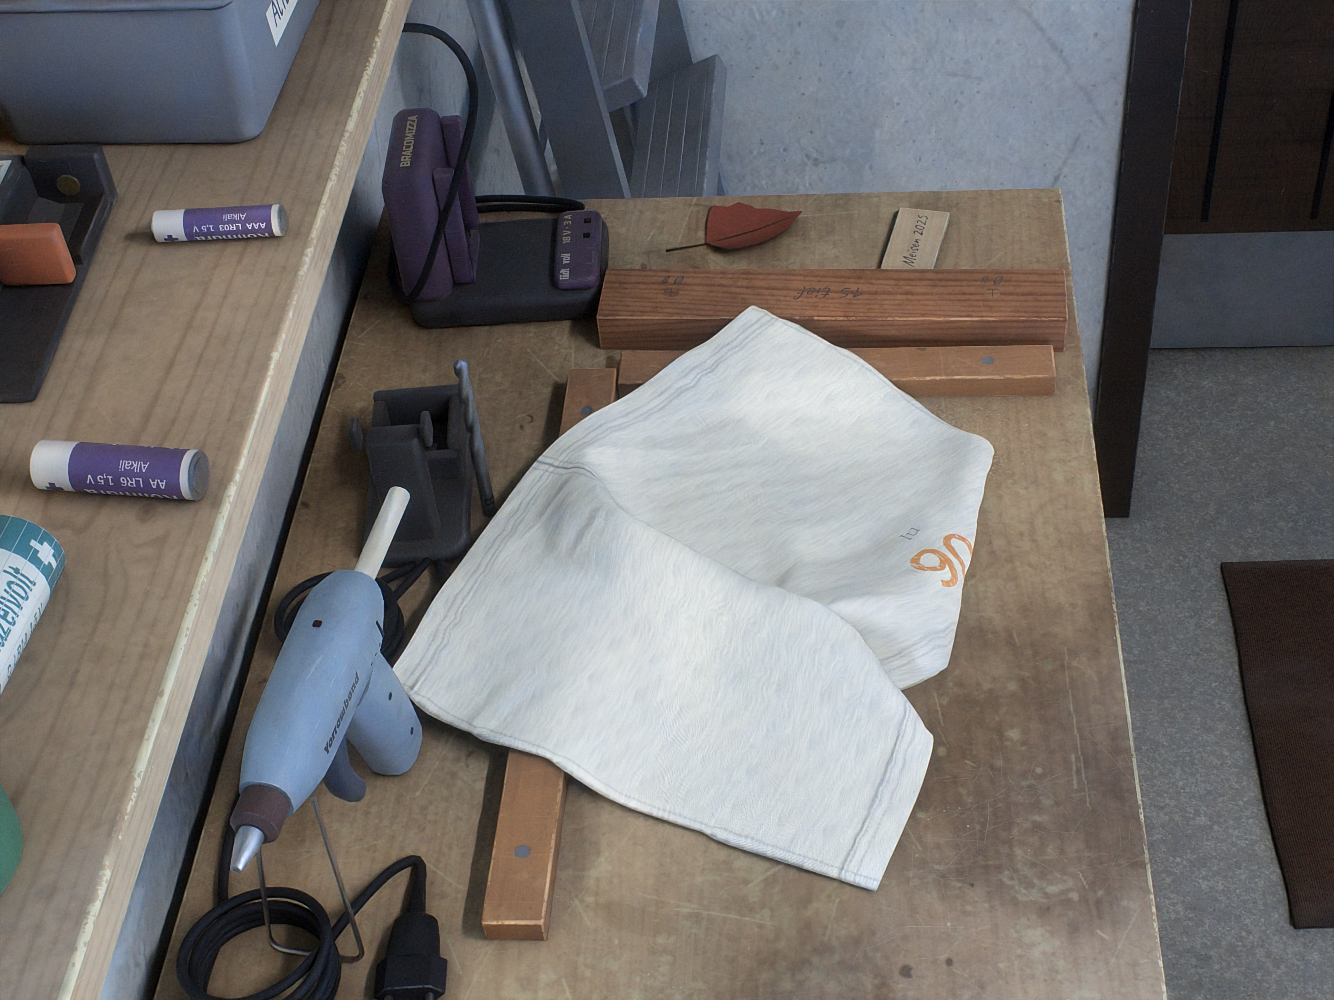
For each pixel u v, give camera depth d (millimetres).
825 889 929
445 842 966
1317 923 1852
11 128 685
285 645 883
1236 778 1991
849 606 1016
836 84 1897
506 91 1394
